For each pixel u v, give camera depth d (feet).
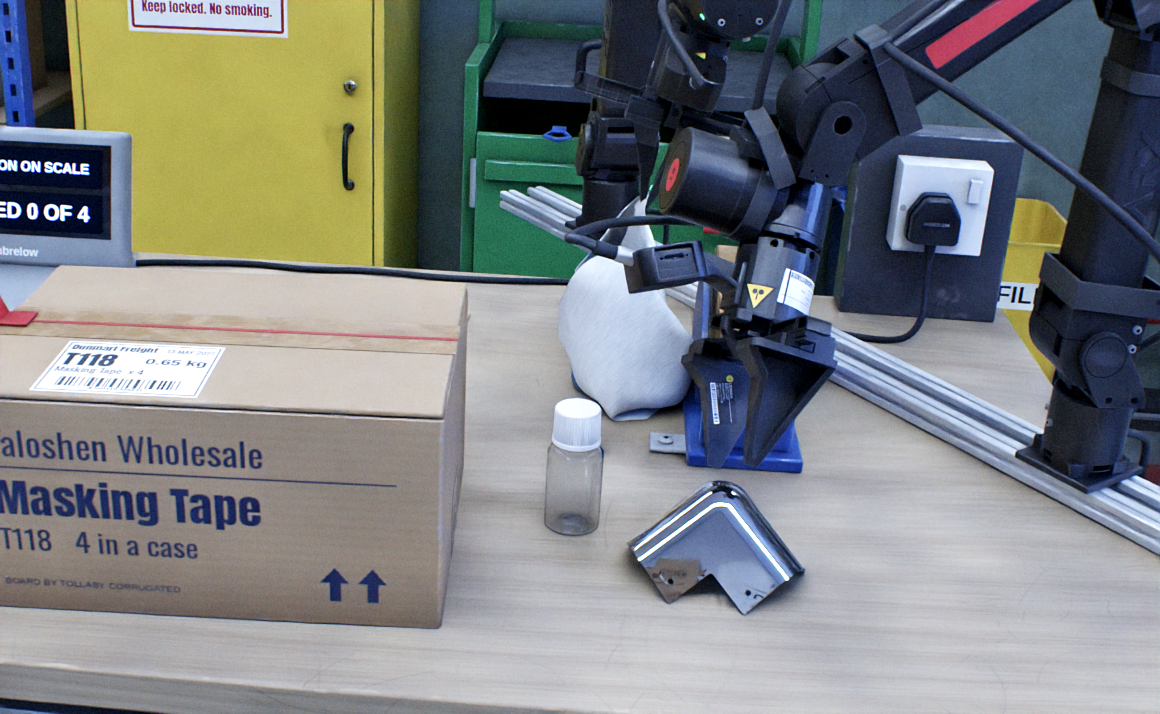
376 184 8.550
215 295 3.112
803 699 2.645
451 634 2.791
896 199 4.326
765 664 2.745
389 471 2.656
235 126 8.452
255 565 2.744
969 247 4.336
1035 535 3.266
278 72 8.302
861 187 4.397
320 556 2.734
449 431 2.791
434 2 9.508
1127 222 2.585
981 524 3.305
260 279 3.219
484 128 8.631
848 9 9.357
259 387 2.674
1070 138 9.614
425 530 2.708
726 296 3.088
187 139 8.503
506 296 4.563
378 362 2.811
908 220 4.275
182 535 2.718
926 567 3.112
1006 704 2.653
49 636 2.708
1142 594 3.041
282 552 2.731
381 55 8.225
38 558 2.743
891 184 4.387
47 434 2.630
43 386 2.629
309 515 2.697
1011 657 2.799
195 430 2.624
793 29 9.435
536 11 9.492
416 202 10.014
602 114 4.718
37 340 2.833
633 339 3.707
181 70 8.330
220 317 2.989
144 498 2.683
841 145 2.951
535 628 2.824
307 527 2.708
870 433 3.740
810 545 3.180
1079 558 3.176
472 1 9.490
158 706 2.648
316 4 8.124
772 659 2.761
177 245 8.789
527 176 8.134
